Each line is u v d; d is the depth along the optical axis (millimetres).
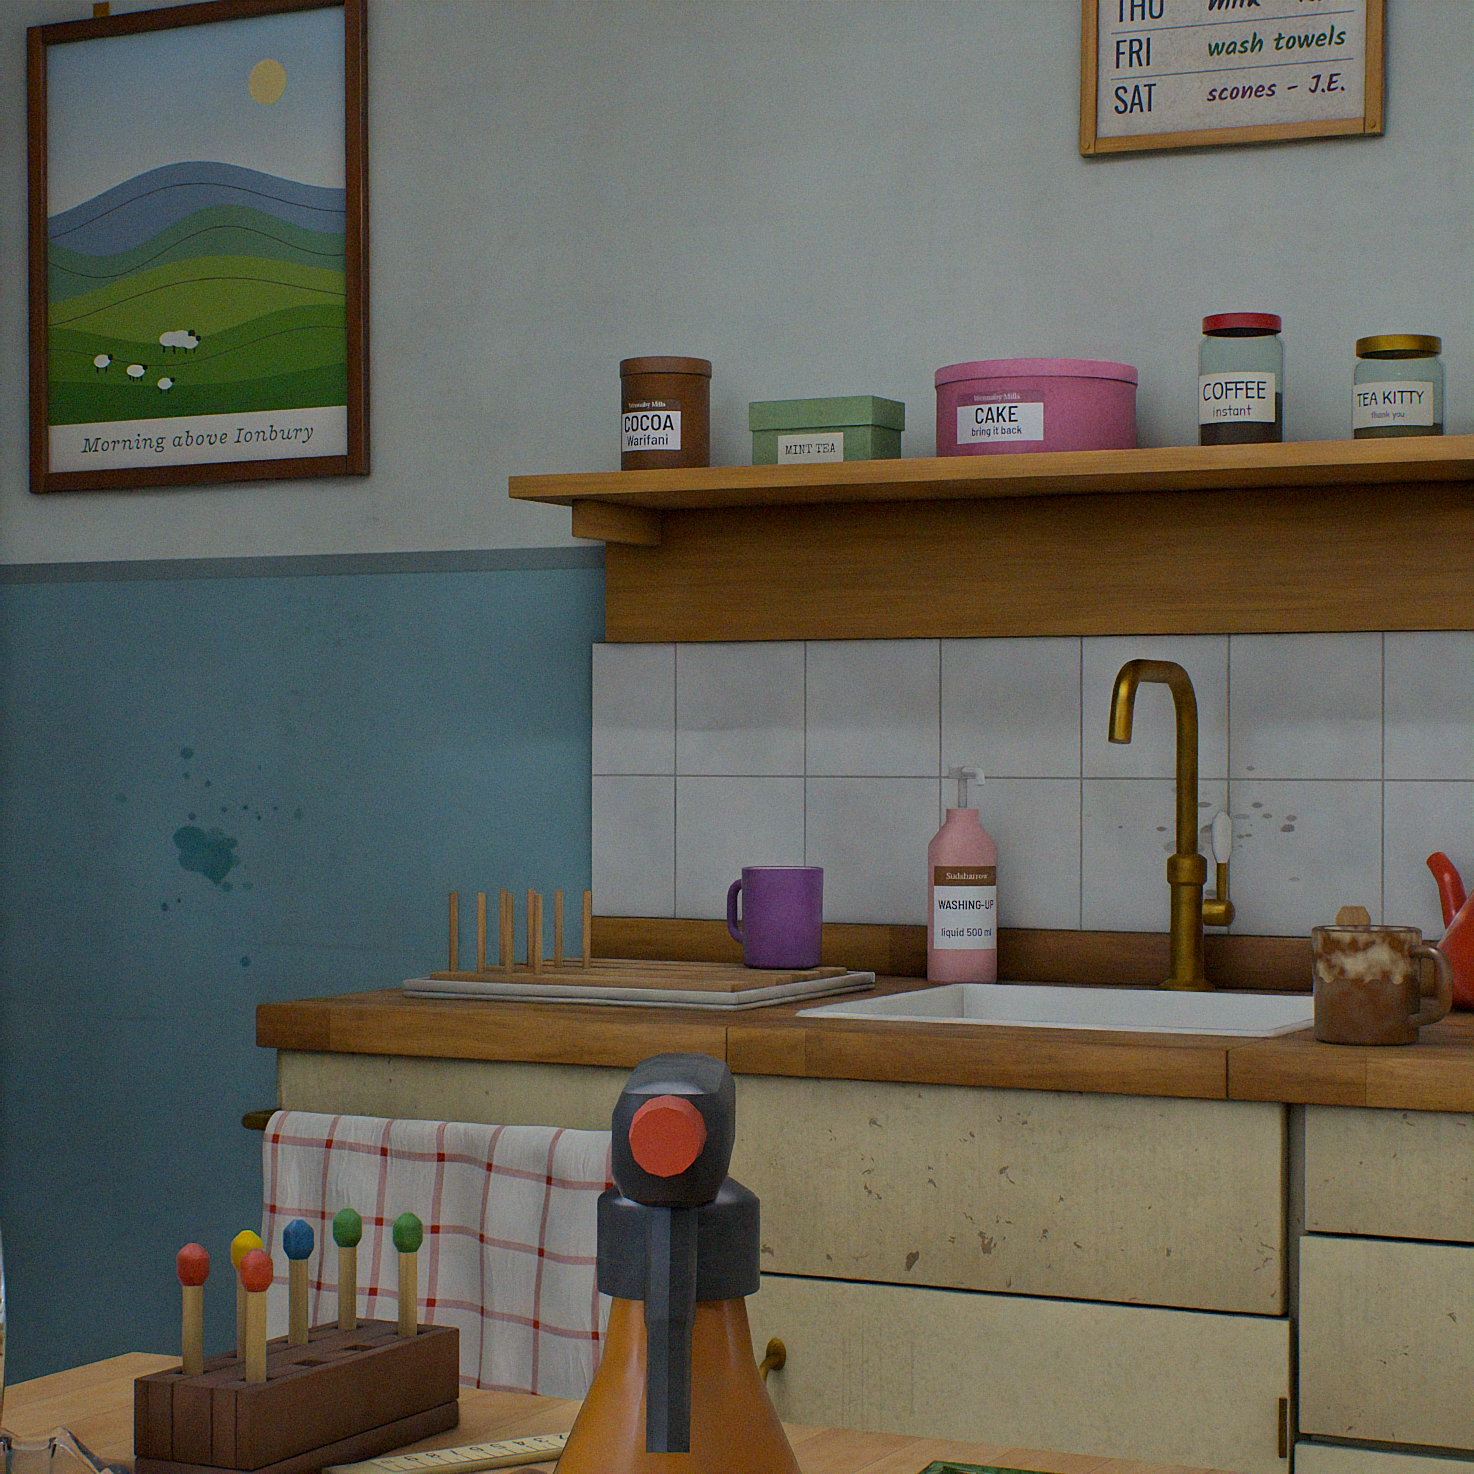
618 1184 647
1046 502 3081
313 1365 1245
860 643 3180
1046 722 3090
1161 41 3041
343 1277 1314
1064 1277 2446
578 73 3340
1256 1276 2376
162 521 3584
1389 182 2948
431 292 3422
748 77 3250
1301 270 2986
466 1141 2627
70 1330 3640
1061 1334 2445
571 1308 2567
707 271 3271
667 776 3279
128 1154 3604
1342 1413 2345
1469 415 2914
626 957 3285
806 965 2924
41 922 3661
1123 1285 2424
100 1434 1301
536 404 3363
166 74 3575
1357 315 2961
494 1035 2662
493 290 3387
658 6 3297
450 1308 2646
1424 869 2922
